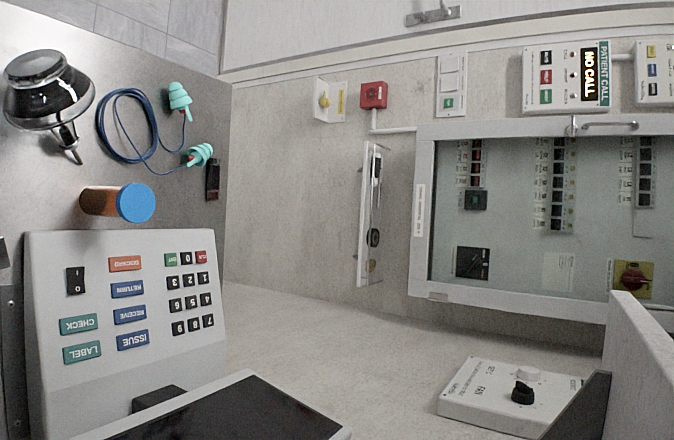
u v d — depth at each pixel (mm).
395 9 1321
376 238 1288
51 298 376
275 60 1600
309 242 1500
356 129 1399
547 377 727
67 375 374
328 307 1359
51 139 401
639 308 271
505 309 992
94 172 445
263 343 967
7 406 364
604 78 960
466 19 1193
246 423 415
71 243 404
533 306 956
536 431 562
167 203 534
